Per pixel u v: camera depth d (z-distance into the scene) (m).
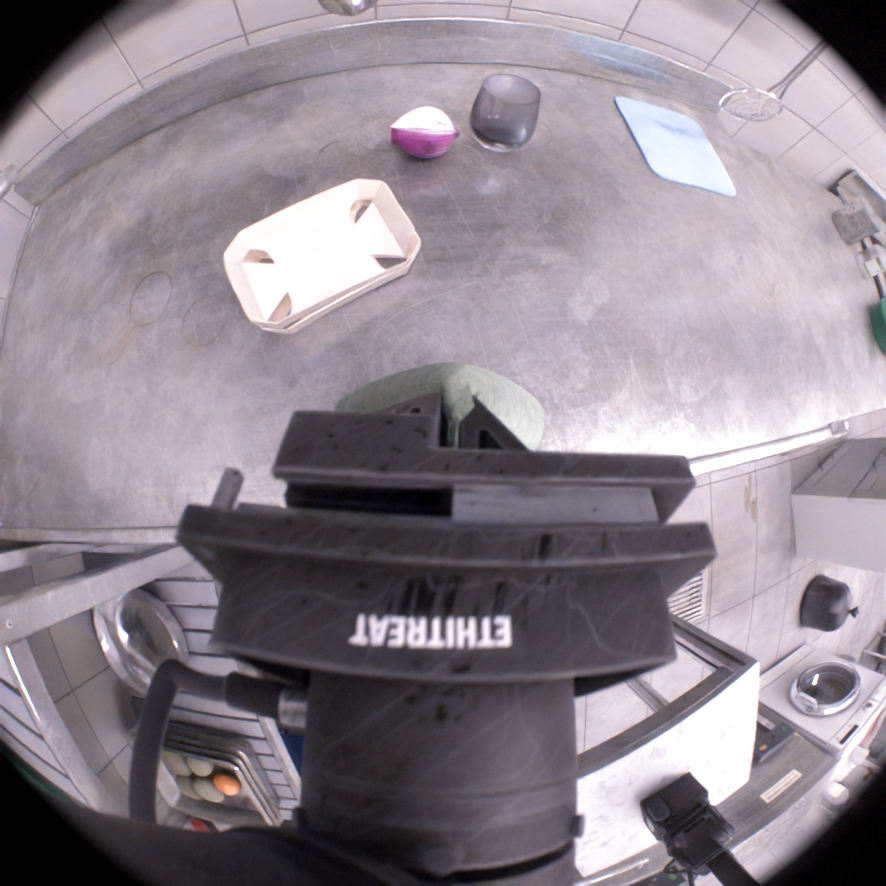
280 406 0.383
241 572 0.061
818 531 1.209
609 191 0.428
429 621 0.058
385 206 0.372
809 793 0.429
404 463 0.074
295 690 0.075
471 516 0.069
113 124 0.311
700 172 0.443
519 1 0.301
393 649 0.054
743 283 0.439
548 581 0.062
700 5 0.207
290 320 0.349
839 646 1.402
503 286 0.407
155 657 0.557
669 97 0.481
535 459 0.075
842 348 0.483
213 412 0.377
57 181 0.339
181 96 0.341
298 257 0.369
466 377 0.135
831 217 0.518
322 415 0.081
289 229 0.369
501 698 0.053
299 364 0.387
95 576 0.281
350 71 0.414
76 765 0.125
